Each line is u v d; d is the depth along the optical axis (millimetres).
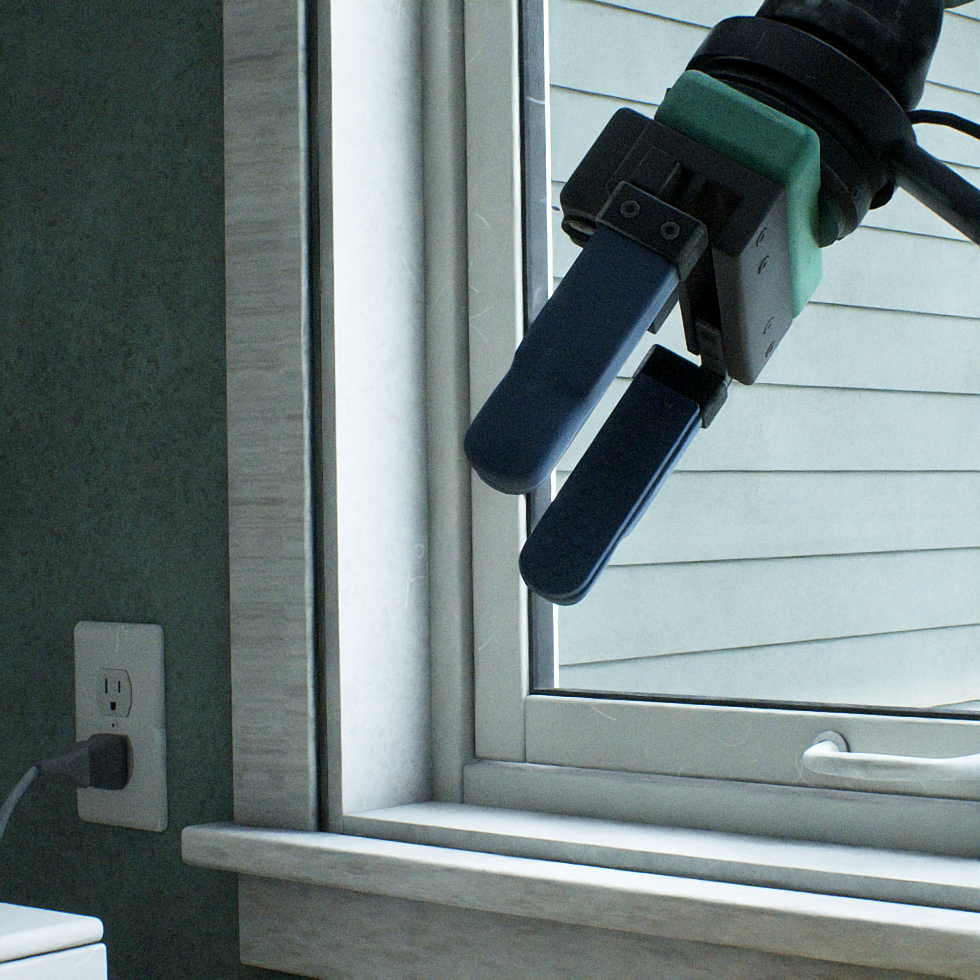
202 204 1313
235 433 1270
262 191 1261
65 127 1402
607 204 482
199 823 1319
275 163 1256
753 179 492
